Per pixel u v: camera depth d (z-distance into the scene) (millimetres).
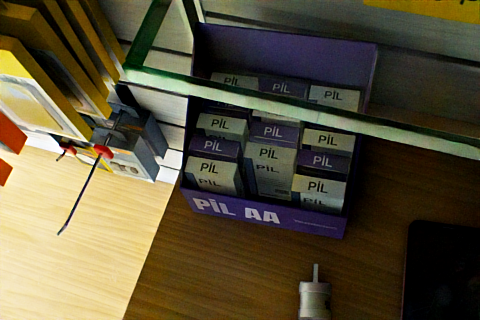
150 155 771
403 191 507
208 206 492
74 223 1051
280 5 451
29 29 440
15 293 1004
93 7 519
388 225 495
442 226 478
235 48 450
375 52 403
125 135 722
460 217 490
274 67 463
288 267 489
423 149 522
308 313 443
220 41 445
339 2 425
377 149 528
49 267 1018
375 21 432
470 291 453
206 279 493
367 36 452
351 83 459
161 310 485
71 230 1045
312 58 438
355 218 501
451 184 504
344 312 467
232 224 512
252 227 508
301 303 454
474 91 475
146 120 731
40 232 1051
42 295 997
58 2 477
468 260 463
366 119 543
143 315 485
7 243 1049
